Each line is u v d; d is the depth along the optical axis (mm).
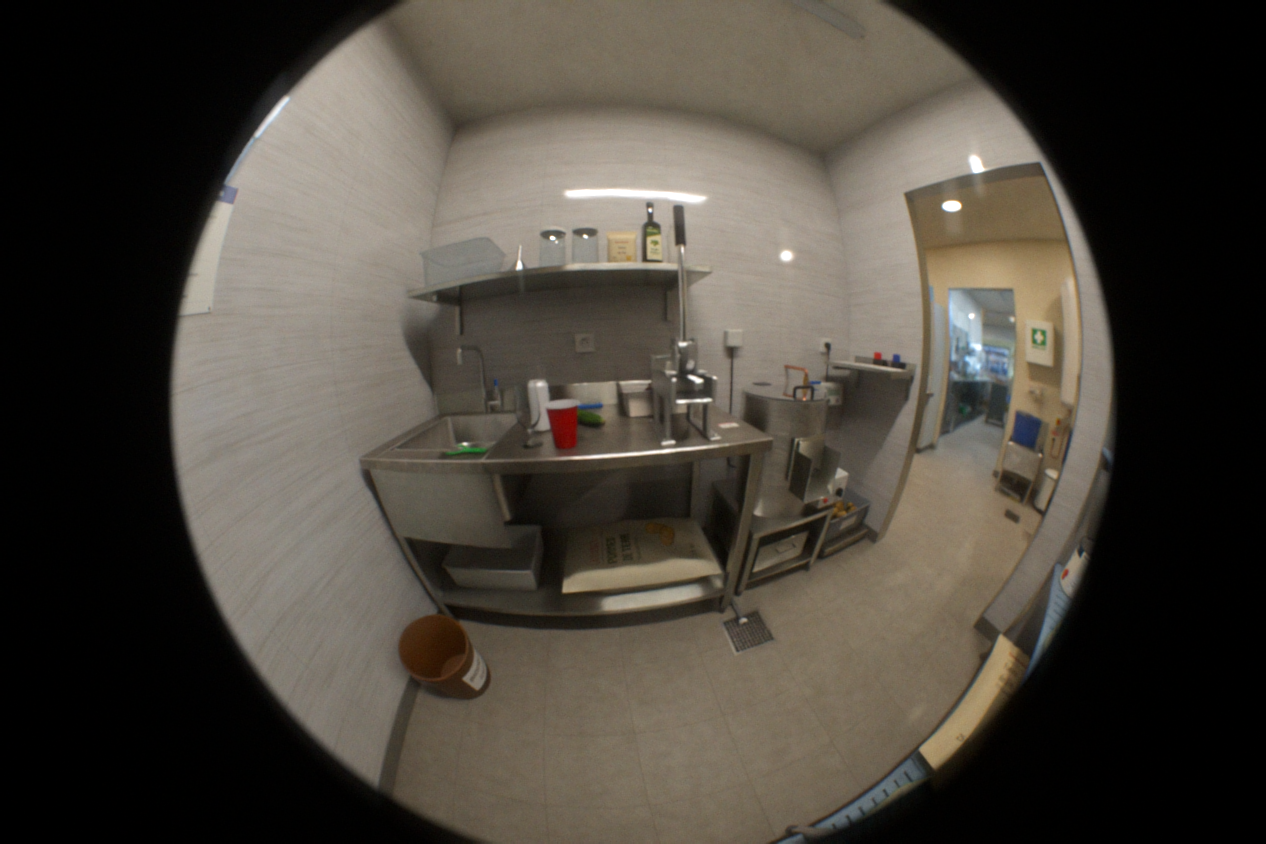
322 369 396
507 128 794
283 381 245
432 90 358
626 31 328
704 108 867
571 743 338
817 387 1314
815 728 276
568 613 780
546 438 763
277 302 185
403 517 590
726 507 1458
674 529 1079
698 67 549
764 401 934
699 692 553
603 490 1310
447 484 595
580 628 860
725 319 1215
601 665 685
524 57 390
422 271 886
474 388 1102
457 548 900
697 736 372
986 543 567
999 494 829
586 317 1119
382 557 538
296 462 277
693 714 464
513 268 822
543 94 685
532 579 841
